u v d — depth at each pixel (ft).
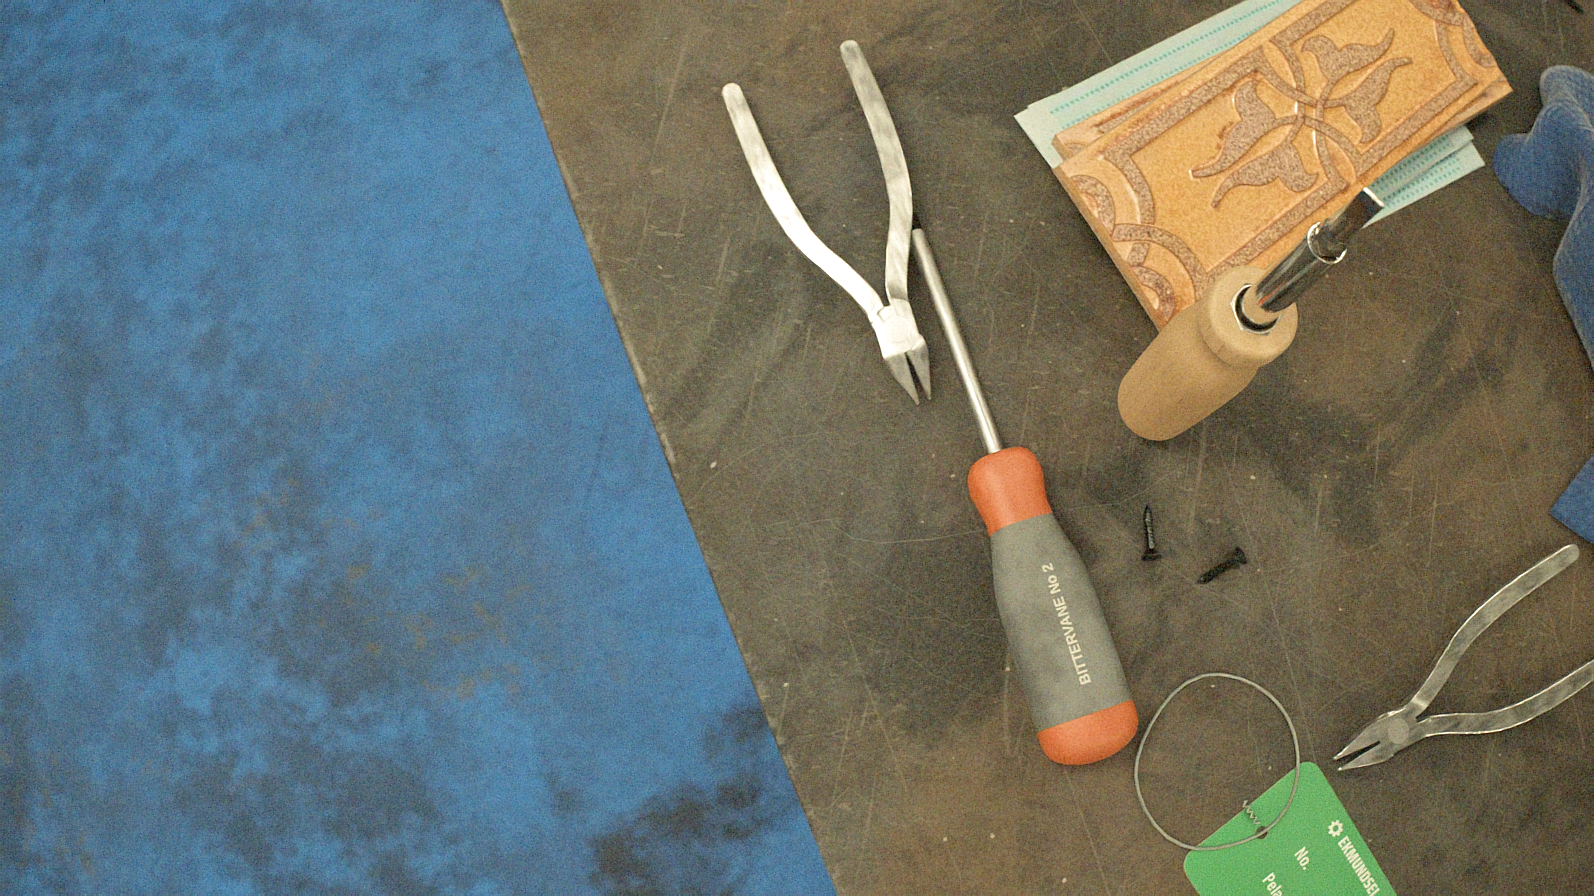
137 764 3.781
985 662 1.327
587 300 4.185
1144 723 1.311
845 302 1.420
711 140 1.467
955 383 1.399
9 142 4.339
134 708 3.827
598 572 3.970
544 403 4.099
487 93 4.371
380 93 4.372
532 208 4.263
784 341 1.409
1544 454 1.389
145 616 3.904
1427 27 1.399
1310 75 1.370
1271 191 1.359
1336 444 1.388
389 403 4.093
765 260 1.431
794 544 1.355
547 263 4.215
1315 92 1.371
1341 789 1.292
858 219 1.445
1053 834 1.282
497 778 3.809
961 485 1.372
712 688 3.889
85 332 4.145
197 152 4.318
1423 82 1.396
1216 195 1.345
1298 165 1.362
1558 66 1.523
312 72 4.396
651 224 1.440
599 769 3.822
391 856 3.739
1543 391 1.409
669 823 3.785
